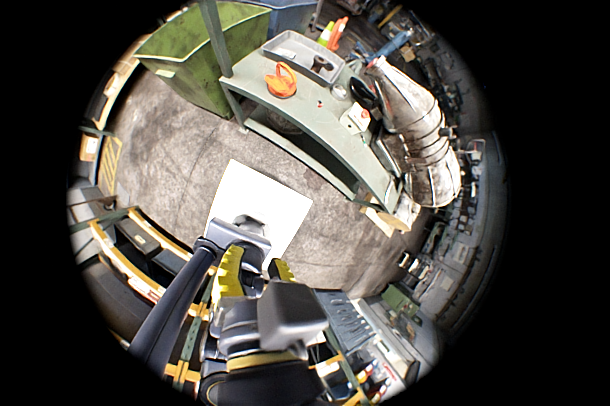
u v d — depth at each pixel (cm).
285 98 30.6
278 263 11.6
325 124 36.0
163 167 60.2
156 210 63.5
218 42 9.1
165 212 67.0
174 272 48.3
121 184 42.1
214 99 39.2
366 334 54.6
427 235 301.8
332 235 111.4
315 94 32.7
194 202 74.1
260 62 24.7
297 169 89.4
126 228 33.6
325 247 112.6
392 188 52.5
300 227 100.1
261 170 83.2
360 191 109.8
